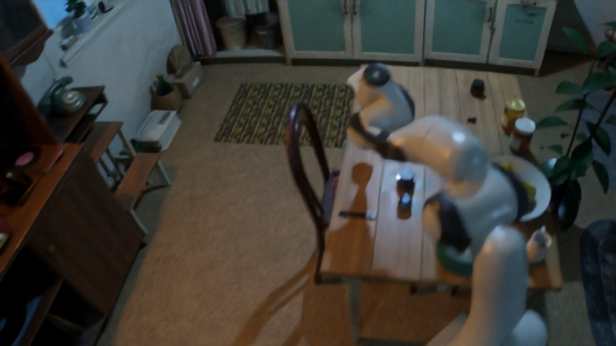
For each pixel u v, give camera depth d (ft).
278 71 10.332
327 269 3.729
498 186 2.358
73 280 5.087
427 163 2.646
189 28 10.067
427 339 5.540
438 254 3.610
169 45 9.855
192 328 5.988
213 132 8.980
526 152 4.420
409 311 5.867
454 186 2.454
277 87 9.836
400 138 2.847
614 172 7.090
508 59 9.101
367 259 3.755
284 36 9.828
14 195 4.670
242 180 7.945
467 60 9.398
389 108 3.312
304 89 9.668
